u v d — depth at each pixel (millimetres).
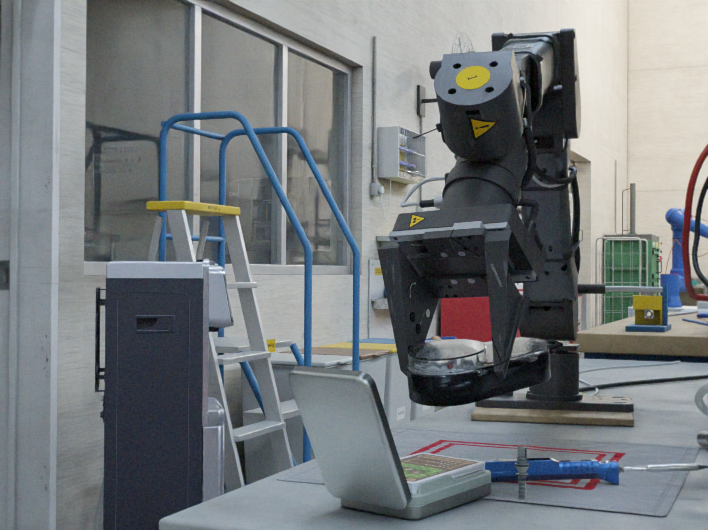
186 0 4355
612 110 14454
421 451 995
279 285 4998
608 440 1077
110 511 2745
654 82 15624
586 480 862
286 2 5061
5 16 3521
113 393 2749
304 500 787
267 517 732
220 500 785
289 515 738
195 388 2796
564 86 1094
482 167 818
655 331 2163
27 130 3479
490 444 1042
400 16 6549
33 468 3451
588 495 804
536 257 802
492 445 1036
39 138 3459
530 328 1246
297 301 5182
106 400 2745
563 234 1187
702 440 1027
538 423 1194
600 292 2257
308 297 3709
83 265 3607
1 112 3522
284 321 5048
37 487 3443
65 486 3519
